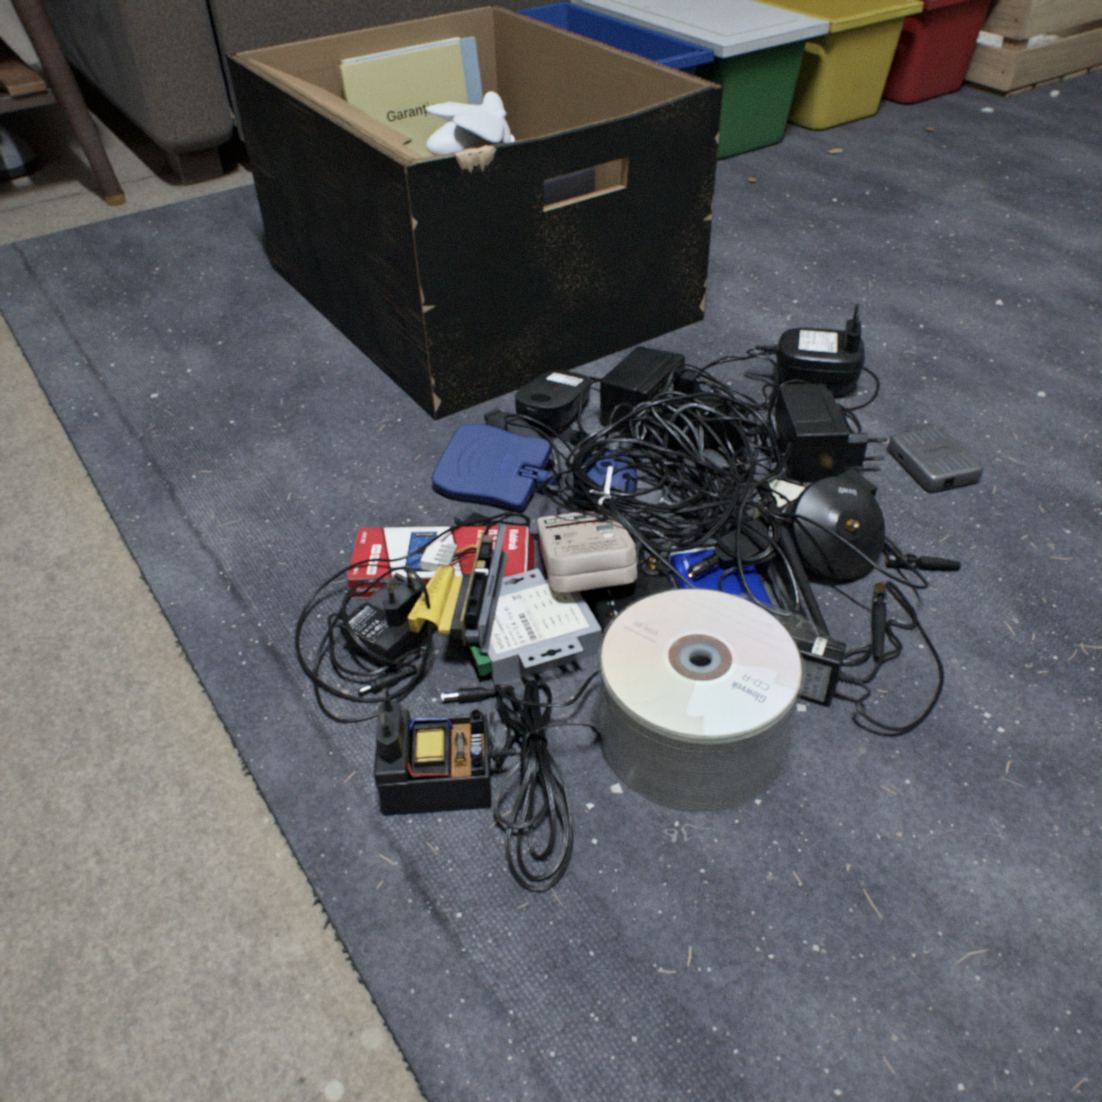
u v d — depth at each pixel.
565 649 0.675
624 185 0.895
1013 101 1.586
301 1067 0.503
